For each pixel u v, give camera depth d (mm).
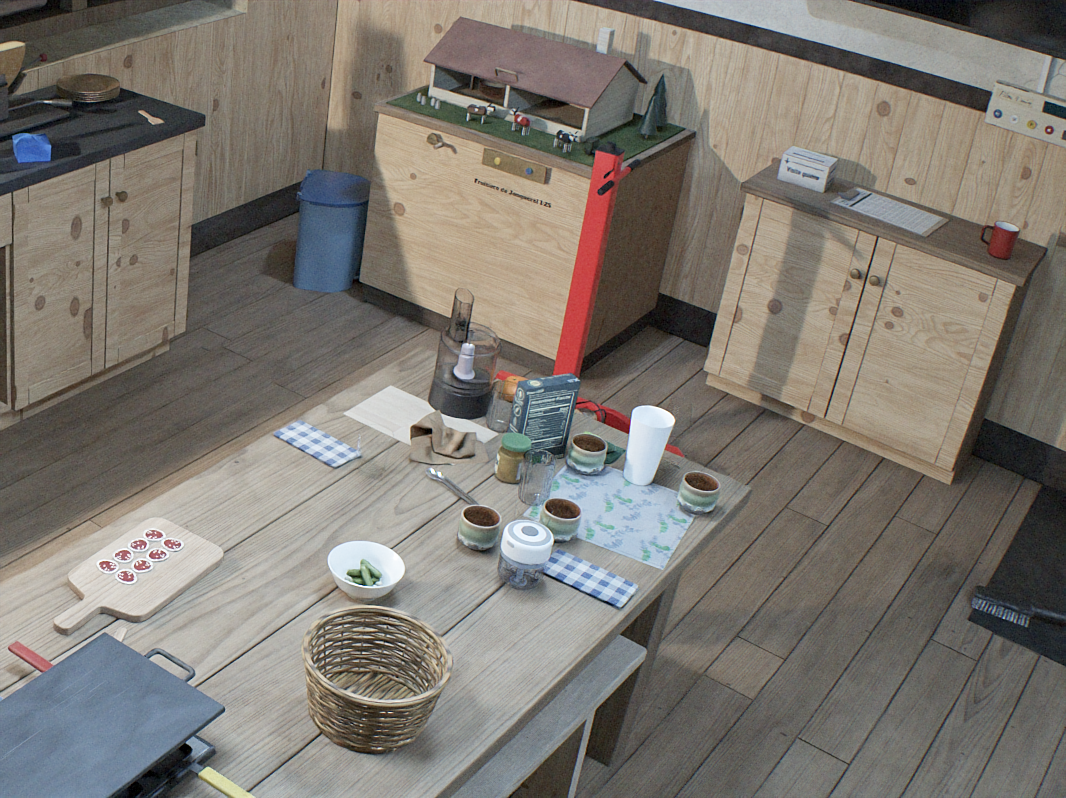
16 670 2336
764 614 3564
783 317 4286
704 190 4685
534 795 2939
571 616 2430
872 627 3494
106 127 4295
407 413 3046
